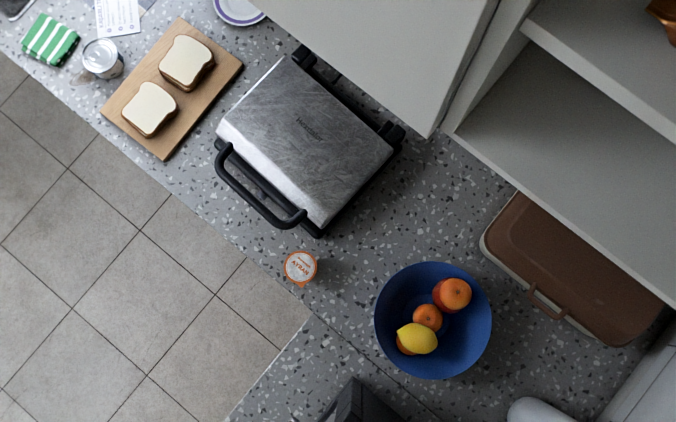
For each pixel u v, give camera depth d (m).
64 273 2.063
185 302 2.033
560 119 0.574
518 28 0.371
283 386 1.103
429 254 1.127
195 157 1.170
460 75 0.447
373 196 1.147
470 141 0.574
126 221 2.080
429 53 0.418
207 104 1.168
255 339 2.007
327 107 1.064
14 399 2.009
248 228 1.147
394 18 0.409
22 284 2.063
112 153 2.116
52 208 2.096
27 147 2.131
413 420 1.087
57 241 2.079
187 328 2.021
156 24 1.212
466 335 1.065
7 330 2.042
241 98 1.070
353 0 0.432
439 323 1.016
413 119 0.568
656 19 0.348
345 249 1.134
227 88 1.188
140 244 2.067
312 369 1.106
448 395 1.090
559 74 0.580
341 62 0.574
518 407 1.045
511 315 1.106
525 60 0.583
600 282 0.941
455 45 0.380
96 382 2.007
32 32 1.205
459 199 1.140
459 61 0.396
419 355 1.073
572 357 1.092
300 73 1.076
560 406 1.081
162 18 1.213
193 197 1.159
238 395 1.984
